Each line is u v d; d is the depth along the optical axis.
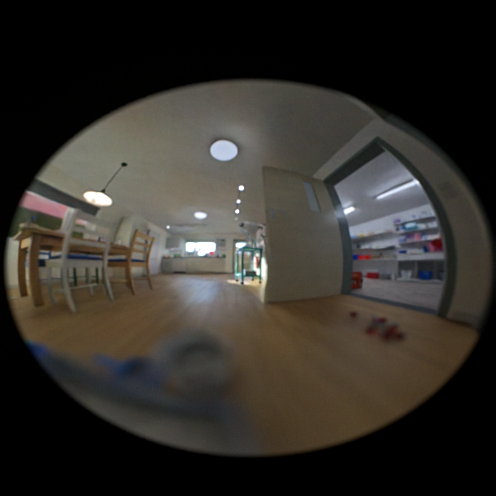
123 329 0.269
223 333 0.418
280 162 0.962
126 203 1.446
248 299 0.998
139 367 0.121
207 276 3.200
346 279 1.053
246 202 2.323
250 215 3.111
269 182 0.870
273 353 0.282
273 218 0.880
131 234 1.756
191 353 0.189
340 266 1.007
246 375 0.179
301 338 0.363
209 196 1.963
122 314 0.388
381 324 0.285
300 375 0.163
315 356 0.236
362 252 2.807
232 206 2.519
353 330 0.340
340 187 1.286
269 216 0.875
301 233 0.923
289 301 0.917
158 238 2.863
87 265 0.347
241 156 0.864
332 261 0.986
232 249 5.140
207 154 0.763
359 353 0.188
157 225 3.257
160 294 0.944
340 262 1.006
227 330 0.447
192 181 1.355
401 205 1.011
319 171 0.989
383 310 0.445
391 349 0.137
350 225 2.975
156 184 1.190
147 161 0.593
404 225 1.275
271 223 0.878
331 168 0.774
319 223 0.957
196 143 0.525
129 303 0.566
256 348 0.315
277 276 0.895
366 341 0.236
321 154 0.650
